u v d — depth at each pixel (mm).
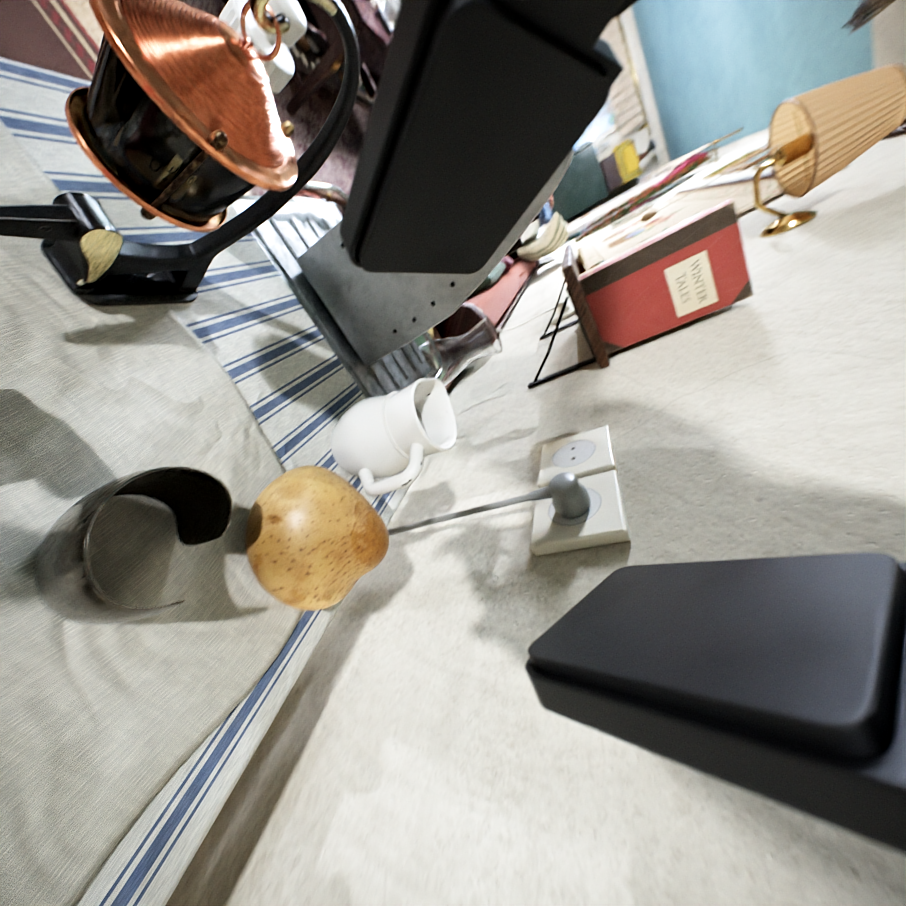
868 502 223
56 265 172
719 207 475
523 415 604
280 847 230
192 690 170
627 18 4152
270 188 138
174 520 184
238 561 205
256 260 285
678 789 164
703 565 57
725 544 247
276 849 230
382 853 200
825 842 134
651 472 340
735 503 269
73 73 1031
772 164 679
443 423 294
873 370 307
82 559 117
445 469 583
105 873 134
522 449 507
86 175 201
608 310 571
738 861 140
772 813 145
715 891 137
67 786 131
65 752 133
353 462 272
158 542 176
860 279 431
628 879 150
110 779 140
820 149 601
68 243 160
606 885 152
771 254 638
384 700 281
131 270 187
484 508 363
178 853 151
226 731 177
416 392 284
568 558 305
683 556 255
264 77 127
